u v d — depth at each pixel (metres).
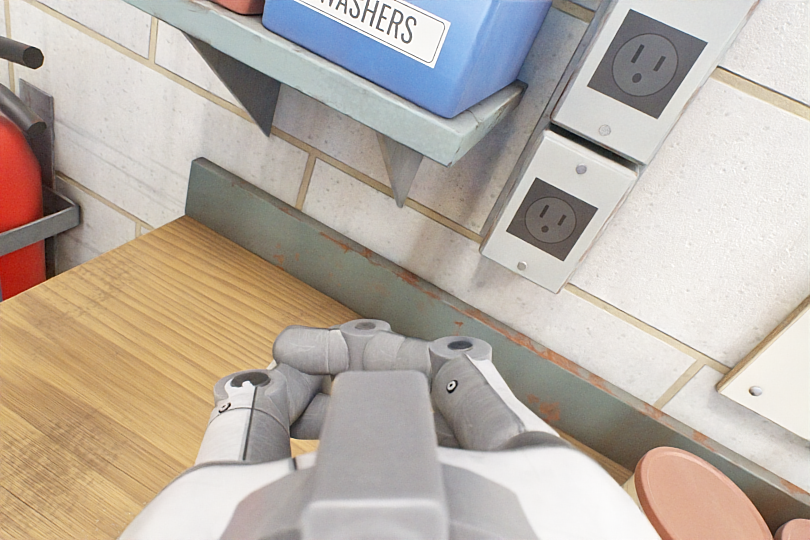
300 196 0.547
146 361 0.423
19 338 0.401
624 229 0.436
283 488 0.071
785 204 0.384
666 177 0.407
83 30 0.562
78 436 0.358
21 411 0.358
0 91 0.526
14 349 0.392
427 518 0.051
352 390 0.073
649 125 0.340
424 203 0.496
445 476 0.071
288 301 0.536
